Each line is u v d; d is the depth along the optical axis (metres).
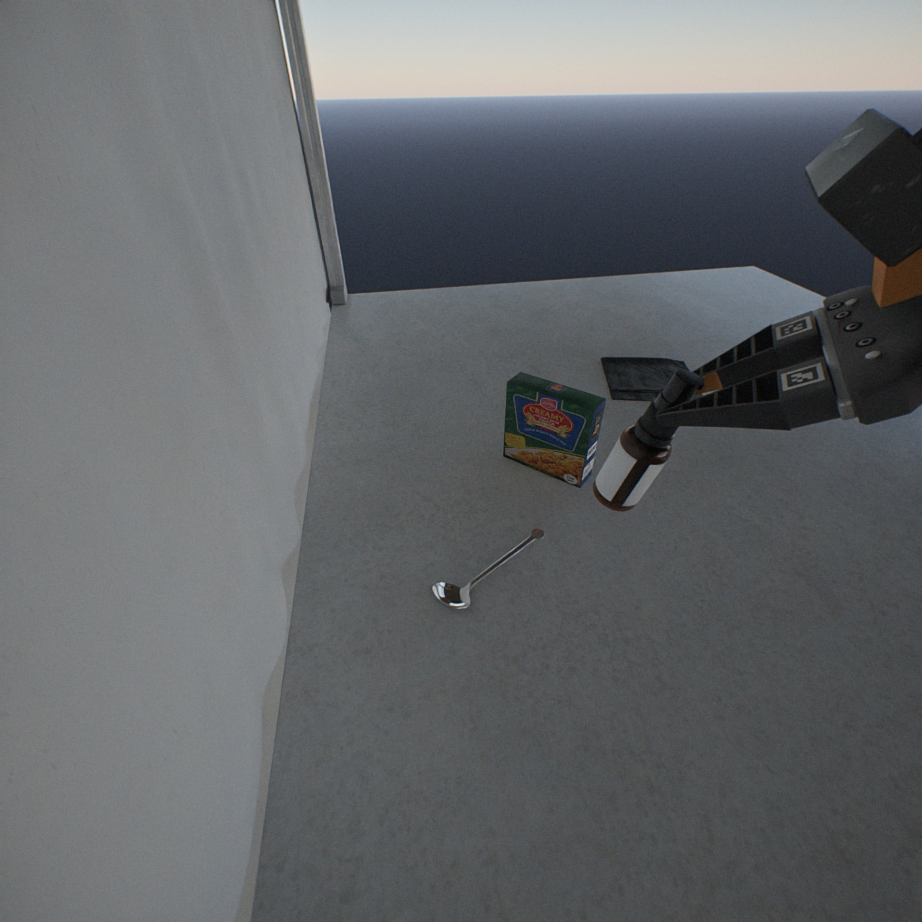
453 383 0.914
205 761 0.302
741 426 0.273
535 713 0.427
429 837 0.357
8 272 0.197
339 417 0.824
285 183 0.853
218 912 0.303
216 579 0.362
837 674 0.452
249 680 0.413
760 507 0.633
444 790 0.381
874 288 0.242
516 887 0.334
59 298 0.224
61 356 0.223
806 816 0.364
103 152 0.271
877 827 0.358
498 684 0.449
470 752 0.403
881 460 0.708
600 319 1.159
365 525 0.617
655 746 0.405
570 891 0.332
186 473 0.322
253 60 0.727
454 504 0.646
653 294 1.294
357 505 0.647
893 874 0.337
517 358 0.996
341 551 0.582
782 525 0.606
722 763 0.394
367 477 0.694
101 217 0.251
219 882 0.305
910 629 0.488
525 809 0.370
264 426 0.506
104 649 0.219
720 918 0.320
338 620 0.506
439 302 1.269
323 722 0.424
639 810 0.369
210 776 0.306
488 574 0.551
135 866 0.228
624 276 1.422
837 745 0.403
